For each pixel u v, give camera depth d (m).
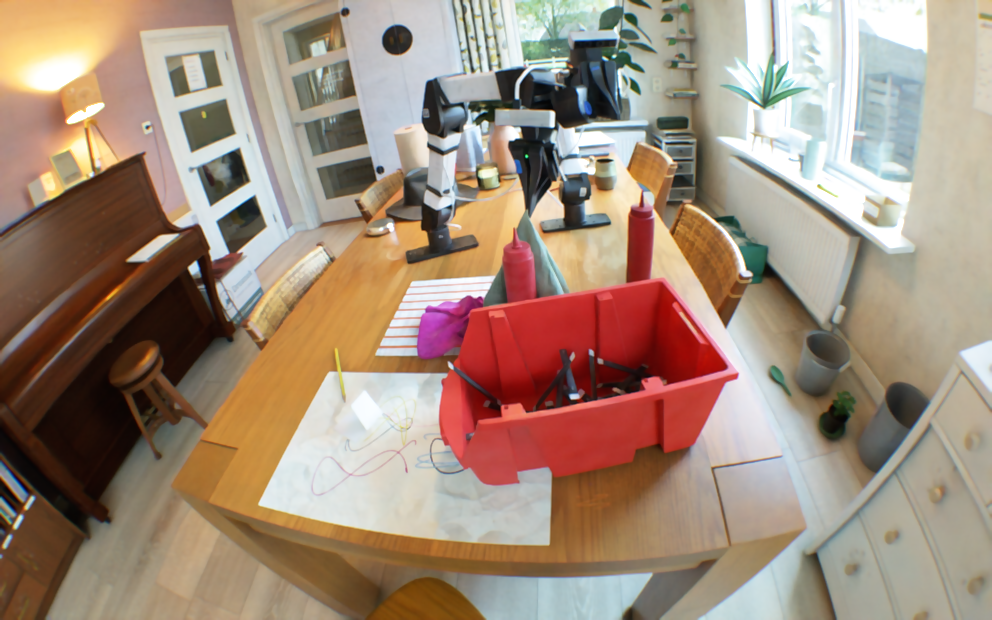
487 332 0.562
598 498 0.440
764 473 0.404
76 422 1.134
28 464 0.960
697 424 0.437
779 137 1.968
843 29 1.101
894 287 1.015
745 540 0.340
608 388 0.584
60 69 1.142
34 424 0.777
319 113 3.286
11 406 0.686
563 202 1.057
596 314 0.555
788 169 1.603
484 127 3.018
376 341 0.786
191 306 2.039
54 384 0.910
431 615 0.565
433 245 1.057
